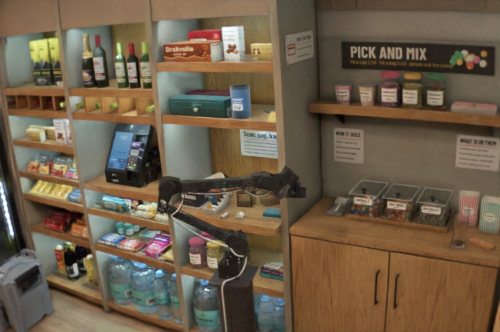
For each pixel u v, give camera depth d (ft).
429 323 7.186
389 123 8.040
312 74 8.214
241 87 8.211
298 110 7.888
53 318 10.930
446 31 7.218
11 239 11.683
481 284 6.610
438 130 7.672
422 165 7.968
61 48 9.318
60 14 9.098
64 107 10.120
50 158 11.208
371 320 7.672
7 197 11.177
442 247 6.909
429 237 7.230
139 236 10.902
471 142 7.449
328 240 7.683
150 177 9.858
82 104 9.660
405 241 7.185
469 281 6.689
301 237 7.854
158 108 8.561
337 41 8.052
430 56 7.371
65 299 11.696
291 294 8.397
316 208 8.540
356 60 7.974
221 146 9.790
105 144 10.580
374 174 8.429
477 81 7.144
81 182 10.139
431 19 7.275
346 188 8.762
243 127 7.864
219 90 8.937
